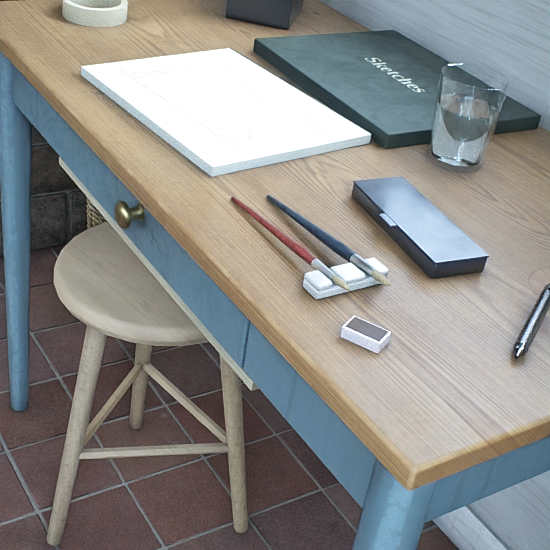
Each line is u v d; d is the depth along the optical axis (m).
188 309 1.024
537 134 1.222
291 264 0.874
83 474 1.636
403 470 0.673
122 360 1.917
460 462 0.691
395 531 0.756
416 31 1.474
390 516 0.751
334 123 1.136
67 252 1.354
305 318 0.803
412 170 1.080
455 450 0.686
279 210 0.959
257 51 1.338
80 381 1.348
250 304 0.819
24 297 1.615
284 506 1.633
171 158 1.027
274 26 1.451
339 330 0.794
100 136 1.051
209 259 0.870
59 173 2.135
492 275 0.904
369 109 1.167
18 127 1.436
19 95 1.379
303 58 1.293
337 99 1.187
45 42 1.274
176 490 1.632
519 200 1.050
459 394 0.742
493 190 1.063
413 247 0.903
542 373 0.780
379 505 0.753
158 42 1.331
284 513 1.619
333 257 0.894
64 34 1.310
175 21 1.418
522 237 0.977
